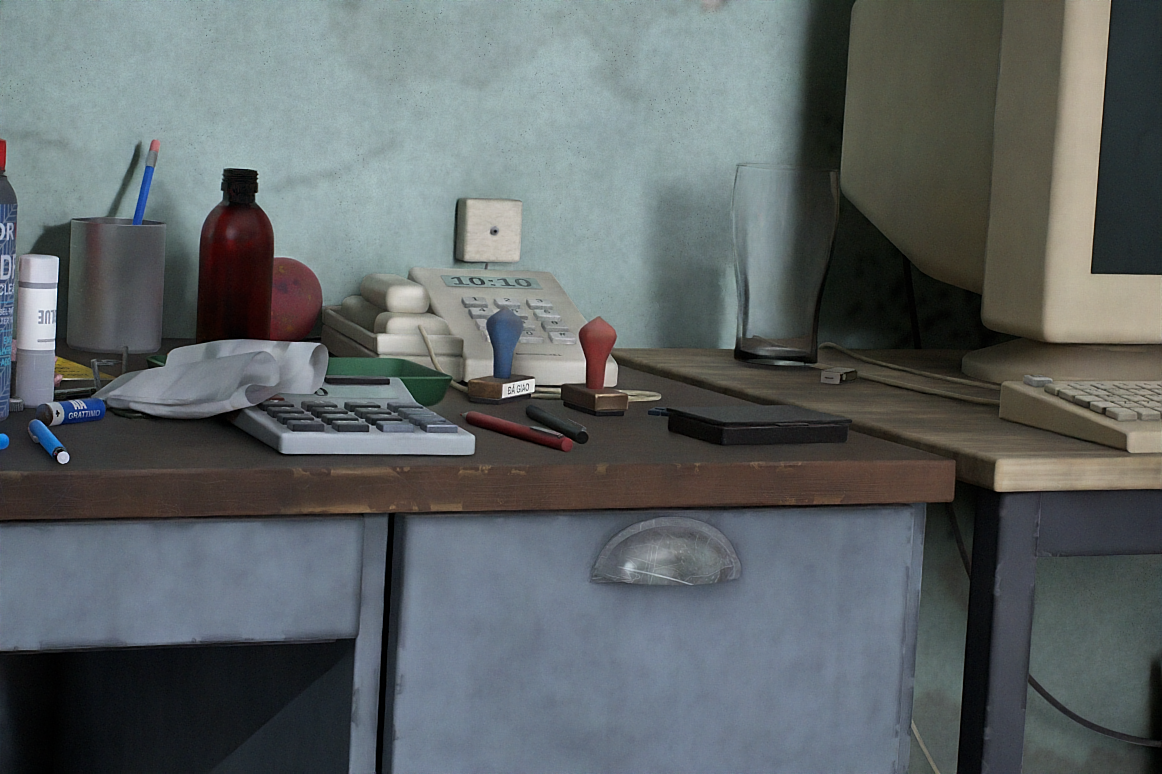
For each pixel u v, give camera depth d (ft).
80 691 8.272
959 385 8.482
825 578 7.034
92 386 7.493
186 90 8.499
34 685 8.428
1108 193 7.975
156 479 6.324
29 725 8.435
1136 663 10.002
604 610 6.817
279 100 8.610
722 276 9.233
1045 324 7.978
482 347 7.947
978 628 7.288
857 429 7.661
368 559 6.641
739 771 7.003
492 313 8.139
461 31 8.804
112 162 8.439
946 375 8.695
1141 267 8.043
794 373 8.544
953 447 7.304
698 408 7.286
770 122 9.237
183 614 6.424
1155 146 8.016
